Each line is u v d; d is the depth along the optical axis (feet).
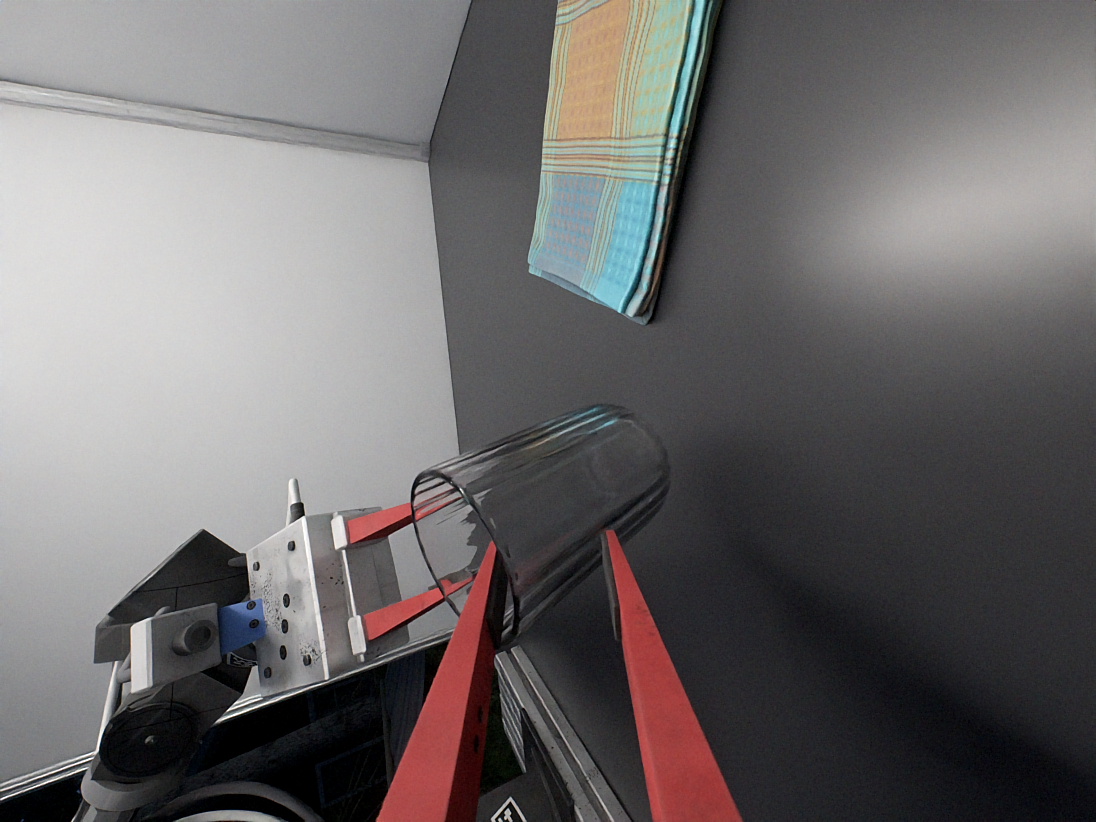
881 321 0.493
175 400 2.129
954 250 0.427
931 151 0.434
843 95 0.501
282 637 0.801
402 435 2.631
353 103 2.106
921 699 0.502
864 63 0.478
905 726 0.521
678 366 0.811
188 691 0.902
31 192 1.872
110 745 0.846
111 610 0.849
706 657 0.836
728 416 0.715
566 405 1.269
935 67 0.424
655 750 0.268
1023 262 0.385
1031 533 0.401
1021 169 0.379
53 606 1.966
